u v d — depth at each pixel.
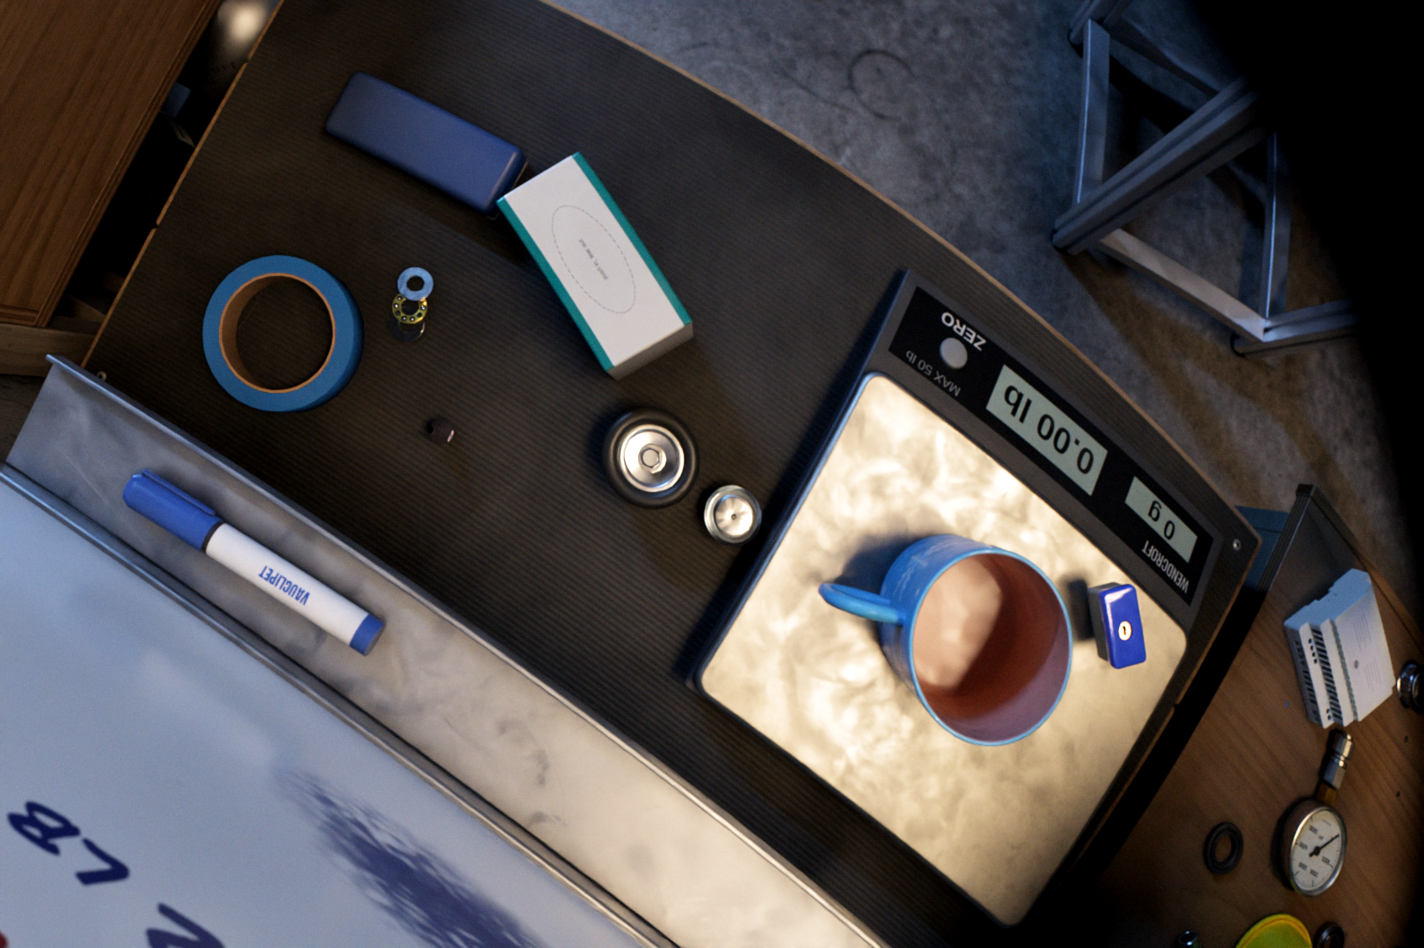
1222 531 0.485
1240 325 0.912
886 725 0.590
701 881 0.486
